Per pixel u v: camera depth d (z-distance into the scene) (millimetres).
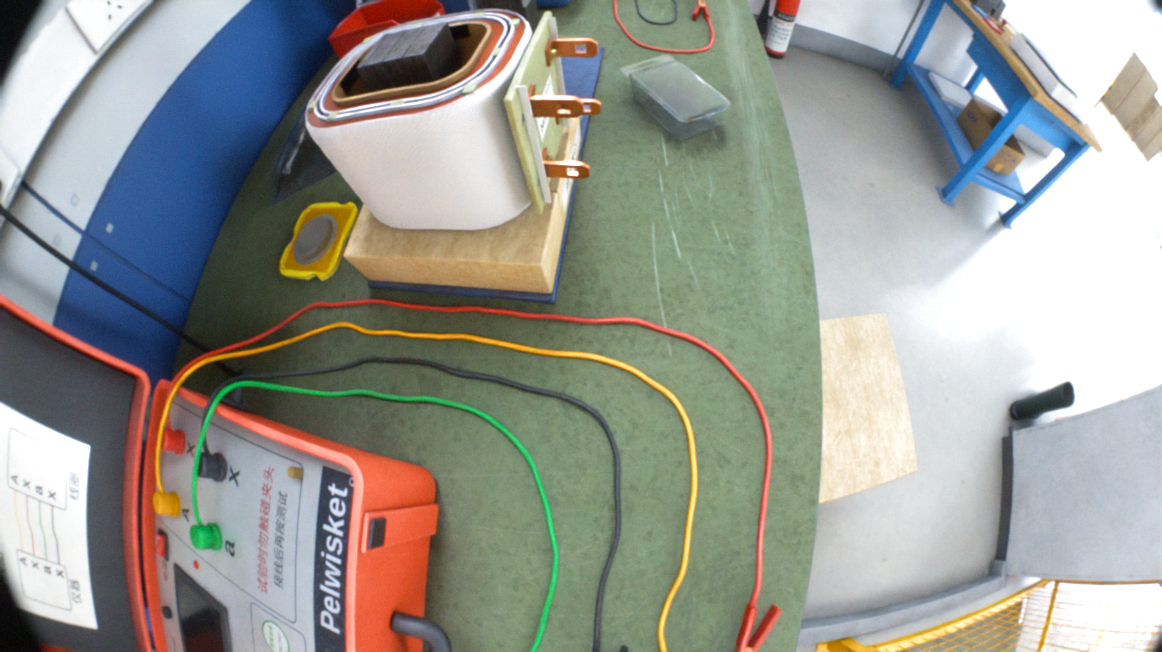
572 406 299
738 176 366
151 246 282
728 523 264
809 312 316
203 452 175
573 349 314
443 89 186
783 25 1416
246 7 305
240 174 424
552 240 300
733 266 332
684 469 280
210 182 368
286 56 435
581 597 250
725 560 254
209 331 338
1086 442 518
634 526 267
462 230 290
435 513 257
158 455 166
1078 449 548
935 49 1309
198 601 146
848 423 583
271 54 401
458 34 216
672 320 318
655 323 318
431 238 289
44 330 90
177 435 189
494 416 298
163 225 298
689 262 335
